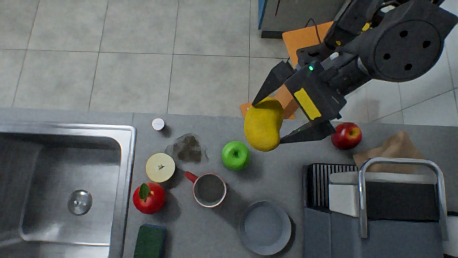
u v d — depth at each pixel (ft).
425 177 1.172
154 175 1.838
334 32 1.870
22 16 5.771
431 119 2.383
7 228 2.271
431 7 0.614
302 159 1.964
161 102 5.220
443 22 0.616
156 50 5.505
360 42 0.820
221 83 5.297
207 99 5.219
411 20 0.637
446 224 1.075
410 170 1.913
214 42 5.527
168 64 5.420
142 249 1.731
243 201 1.898
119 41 5.574
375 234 1.113
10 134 2.115
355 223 1.135
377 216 1.109
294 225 1.851
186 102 5.211
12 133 2.069
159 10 5.745
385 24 0.728
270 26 5.089
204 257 1.810
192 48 5.501
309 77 0.776
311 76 0.782
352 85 0.950
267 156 1.974
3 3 5.868
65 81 5.369
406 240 1.104
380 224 1.123
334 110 0.773
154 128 1.940
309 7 4.471
